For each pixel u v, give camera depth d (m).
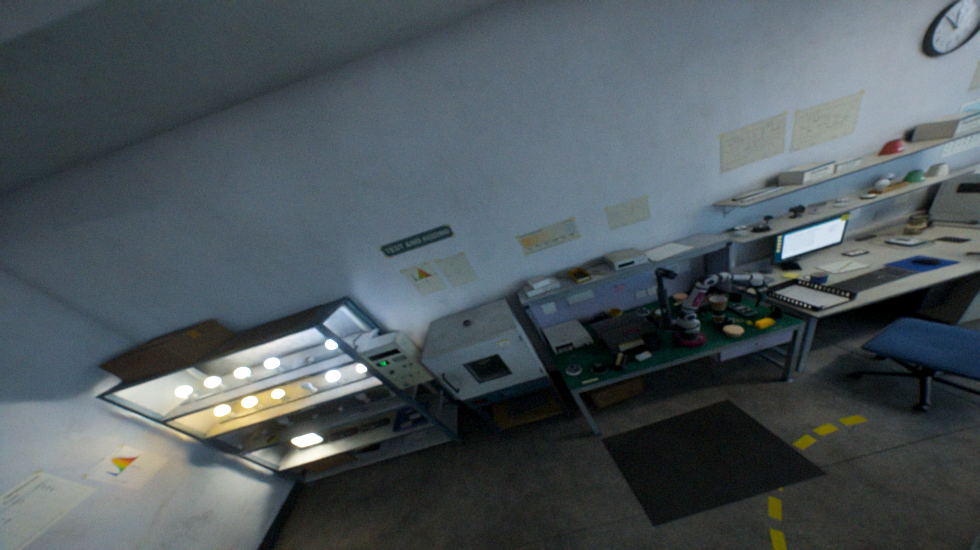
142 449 1.753
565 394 2.531
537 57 1.388
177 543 1.688
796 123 1.718
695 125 1.653
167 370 1.673
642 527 1.526
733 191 1.917
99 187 1.456
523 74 1.418
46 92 0.903
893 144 1.721
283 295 1.923
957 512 1.238
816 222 1.969
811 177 1.725
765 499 1.474
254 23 0.913
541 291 1.945
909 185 1.877
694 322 1.648
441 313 2.174
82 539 1.417
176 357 1.619
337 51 1.201
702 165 1.791
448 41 1.314
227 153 1.445
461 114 1.479
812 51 1.521
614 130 1.614
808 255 2.243
